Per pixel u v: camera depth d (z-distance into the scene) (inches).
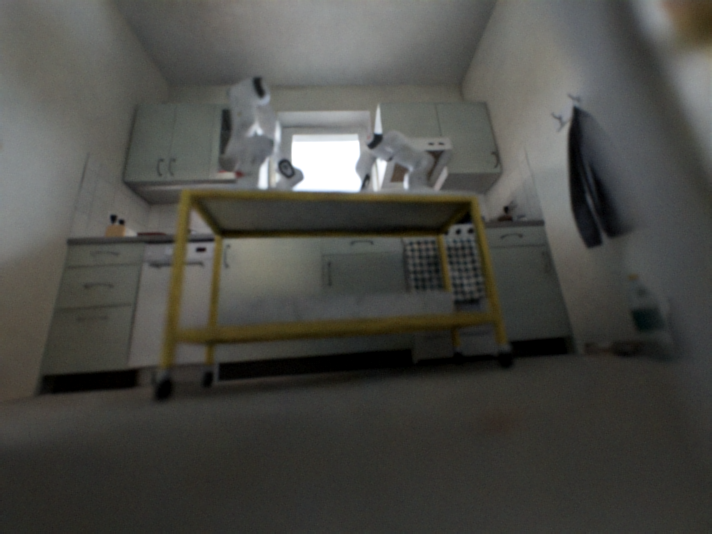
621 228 51.45
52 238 60.89
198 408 26.31
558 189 67.81
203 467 11.36
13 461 14.02
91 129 72.08
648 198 10.02
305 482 9.35
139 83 90.96
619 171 11.00
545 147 71.30
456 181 92.53
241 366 61.76
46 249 59.53
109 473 11.45
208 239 66.85
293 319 41.18
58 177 62.89
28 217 56.40
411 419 16.56
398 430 14.52
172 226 91.48
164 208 93.07
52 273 60.51
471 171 88.71
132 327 60.84
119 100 82.05
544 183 72.28
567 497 7.37
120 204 80.00
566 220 65.90
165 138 85.54
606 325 57.20
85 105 70.70
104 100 76.66
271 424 17.86
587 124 55.63
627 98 10.56
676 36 10.99
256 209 48.63
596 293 59.08
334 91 111.45
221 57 98.96
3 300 51.53
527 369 39.42
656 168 9.72
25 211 55.91
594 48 11.78
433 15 91.02
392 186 98.98
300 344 61.22
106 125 76.90
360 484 8.93
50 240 60.45
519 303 66.75
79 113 68.91
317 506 7.82
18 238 54.45
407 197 47.03
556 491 7.69
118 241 64.81
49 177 60.92
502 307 66.23
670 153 9.41
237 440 14.84
